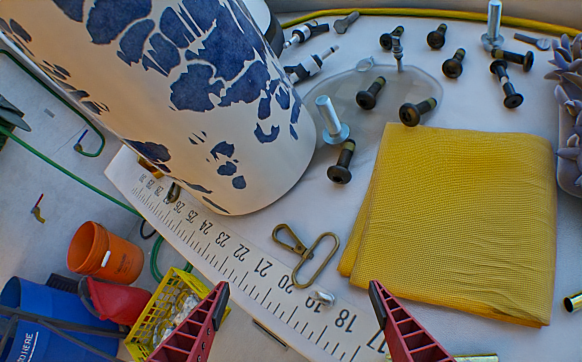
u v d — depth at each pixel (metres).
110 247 1.323
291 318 0.180
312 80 0.299
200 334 0.111
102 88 0.122
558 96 0.141
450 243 0.157
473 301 0.134
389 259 0.169
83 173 1.379
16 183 1.092
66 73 0.113
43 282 1.307
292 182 0.227
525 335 0.116
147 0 0.103
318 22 0.364
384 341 0.150
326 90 0.280
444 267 0.152
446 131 0.197
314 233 0.207
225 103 0.156
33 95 1.051
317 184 0.228
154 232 1.598
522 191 0.145
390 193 0.190
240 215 0.244
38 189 1.194
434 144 0.196
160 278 1.412
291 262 0.203
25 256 1.197
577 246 0.123
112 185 1.542
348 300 0.172
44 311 0.980
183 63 0.129
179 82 0.134
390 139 0.213
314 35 0.349
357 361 0.149
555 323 0.110
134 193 0.333
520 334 0.118
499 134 0.172
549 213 0.132
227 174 0.191
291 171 0.221
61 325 0.931
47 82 1.086
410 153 0.198
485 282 0.136
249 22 0.158
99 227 1.319
